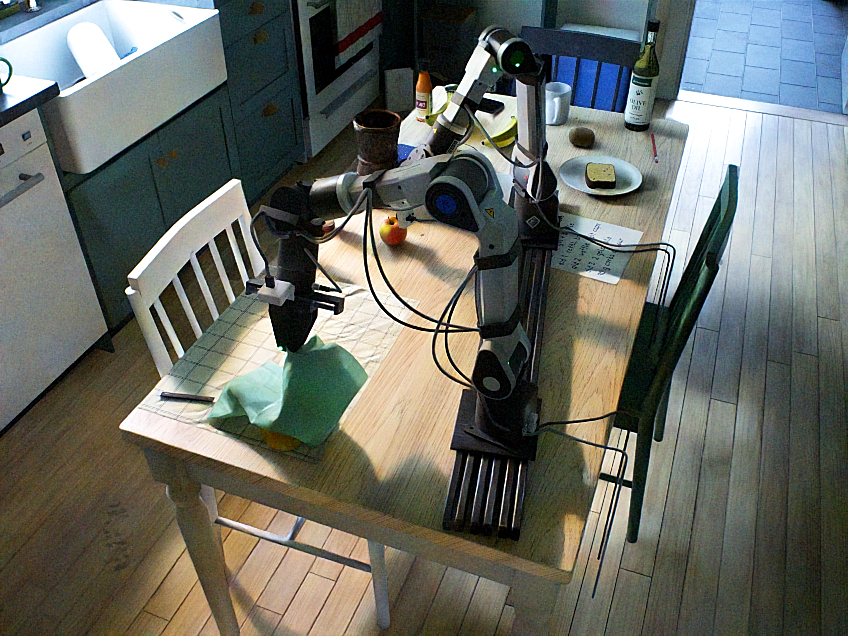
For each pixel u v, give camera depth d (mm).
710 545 1939
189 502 1382
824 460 2151
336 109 3485
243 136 2934
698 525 1987
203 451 1214
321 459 1200
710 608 1803
